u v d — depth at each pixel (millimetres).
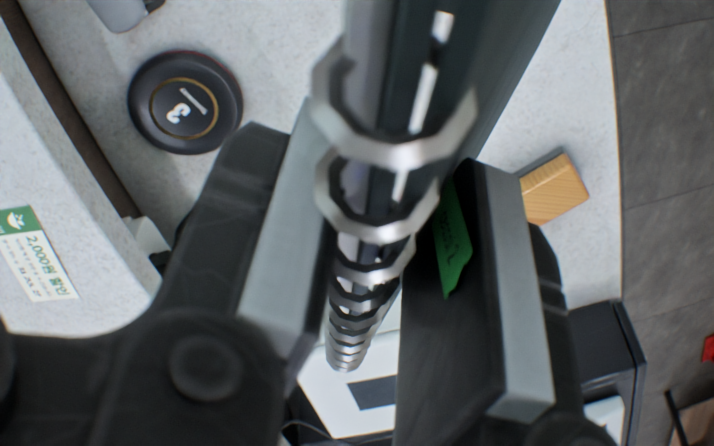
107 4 396
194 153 531
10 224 387
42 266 412
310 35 484
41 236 394
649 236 1911
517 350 55
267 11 469
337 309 100
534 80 516
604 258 658
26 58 450
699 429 2580
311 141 67
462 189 77
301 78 508
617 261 663
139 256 438
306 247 55
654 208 1834
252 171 66
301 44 488
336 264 69
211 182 63
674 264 2006
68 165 373
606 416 625
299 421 596
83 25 463
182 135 520
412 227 54
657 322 2209
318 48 491
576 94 525
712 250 1974
